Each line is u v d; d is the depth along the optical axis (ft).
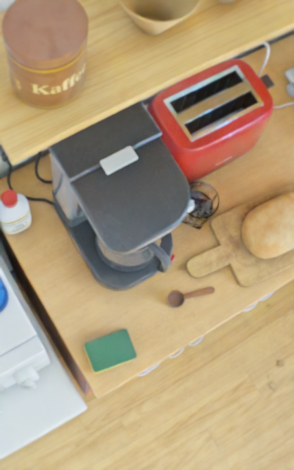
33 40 2.413
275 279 4.630
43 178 4.653
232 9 3.063
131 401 7.088
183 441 7.023
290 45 5.212
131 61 2.916
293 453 7.105
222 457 7.015
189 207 3.730
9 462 6.750
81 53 2.522
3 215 4.142
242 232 4.602
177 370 7.239
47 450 6.835
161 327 4.446
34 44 2.409
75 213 3.965
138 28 2.972
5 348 3.587
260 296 4.583
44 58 2.398
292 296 7.626
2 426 4.264
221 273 4.599
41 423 4.301
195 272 4.530
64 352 5.446
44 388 4.370
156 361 4.377
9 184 4.395
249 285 4.547
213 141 4.190
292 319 7.548
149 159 3.659
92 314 4.419
